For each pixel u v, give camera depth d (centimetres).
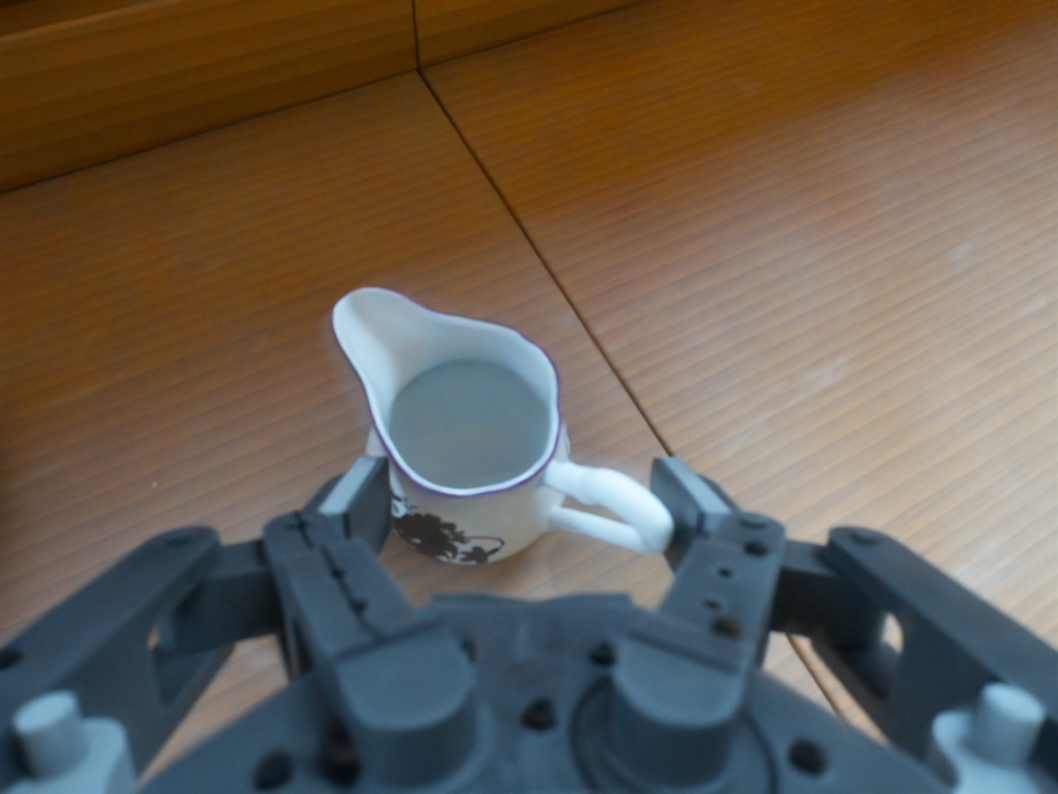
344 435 22.1
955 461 24.3
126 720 7.4
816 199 29.0
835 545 9.7
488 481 21.4
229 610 9.6
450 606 7.9
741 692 5.3
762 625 7.1
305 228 25.4
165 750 17.9
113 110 23.8
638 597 21.0
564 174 28.0
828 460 23.7
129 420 21.5
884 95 32.4
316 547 9.3
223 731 5.8
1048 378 26.3
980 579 22.5
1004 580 22.6
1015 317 27.5
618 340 24.9
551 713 5.8
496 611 7.8
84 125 23.8
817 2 34.9
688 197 28.2
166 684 8.8
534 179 27.7
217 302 23.7
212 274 24.1
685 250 27.0
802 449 23.8
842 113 31.5
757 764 5.4
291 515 10.2
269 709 6.0
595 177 28.1
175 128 25.8
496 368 19.7
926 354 26.2
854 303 26.8
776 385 24.8
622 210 27.5
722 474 23.0
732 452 23.4
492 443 22.0
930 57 34.0
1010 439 25.0
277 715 5.9
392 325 15.3
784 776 5.3
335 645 5.9
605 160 28.6
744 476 23.1
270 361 22.9
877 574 8.7
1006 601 22.3
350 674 5.4
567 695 6.3
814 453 23.8
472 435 22.0
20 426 21.1
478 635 7.3
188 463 21.2
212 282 24.0
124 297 23.3
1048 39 35.8
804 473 23.4
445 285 25.0
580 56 31.1
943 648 7.4
